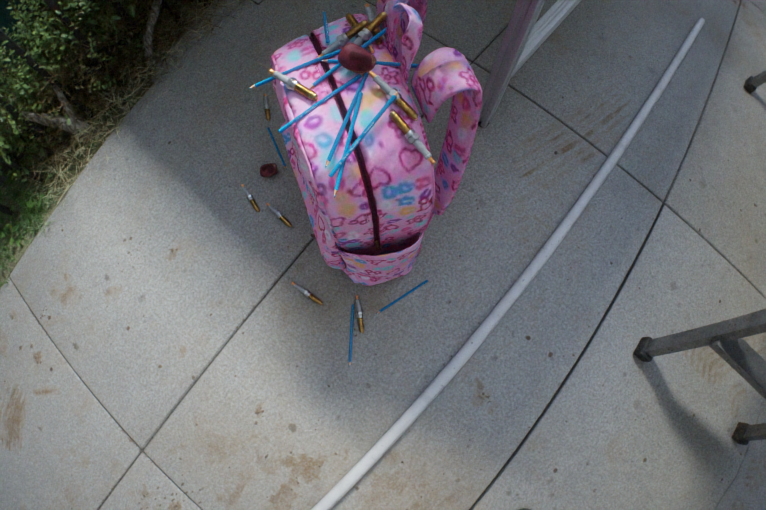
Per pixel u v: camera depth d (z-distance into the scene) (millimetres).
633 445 748
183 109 929
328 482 730
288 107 462
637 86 972
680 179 904
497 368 790
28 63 668
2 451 705
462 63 395
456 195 879
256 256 840
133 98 957
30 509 674
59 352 779
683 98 970
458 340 804
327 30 487
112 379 766
